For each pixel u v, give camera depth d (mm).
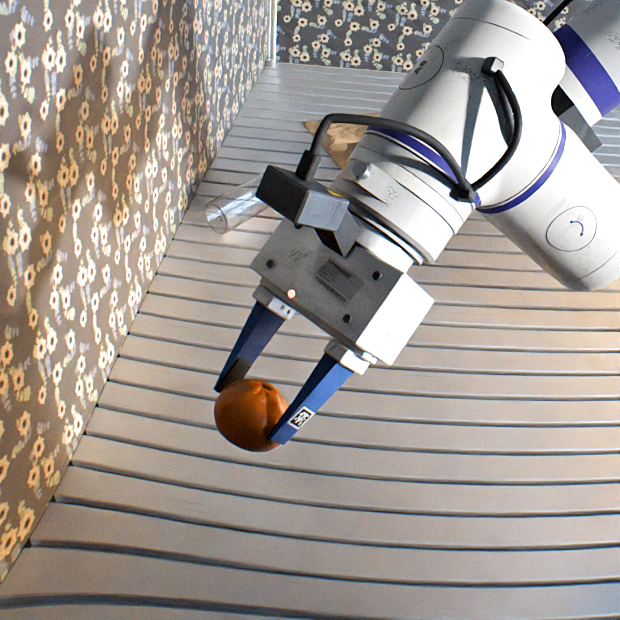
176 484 686
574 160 590
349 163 537
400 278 484
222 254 1101
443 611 590
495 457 803
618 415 888
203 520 643
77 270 728
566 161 583
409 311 504
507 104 538
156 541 602
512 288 1138
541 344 1011
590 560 666
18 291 581
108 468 674
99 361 777
